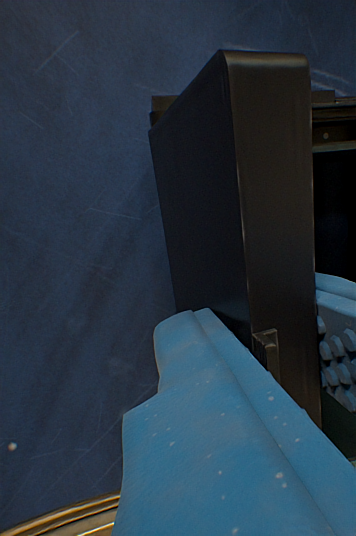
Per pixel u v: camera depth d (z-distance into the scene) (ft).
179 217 0.252
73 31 0.361
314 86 0.436
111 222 0.411
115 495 0.691
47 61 0.361
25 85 0.361
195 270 0.237
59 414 0.451
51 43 0.359
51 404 0.445
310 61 0.427
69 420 0.456
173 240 0.293
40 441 0.453
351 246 0.496
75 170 0.388
